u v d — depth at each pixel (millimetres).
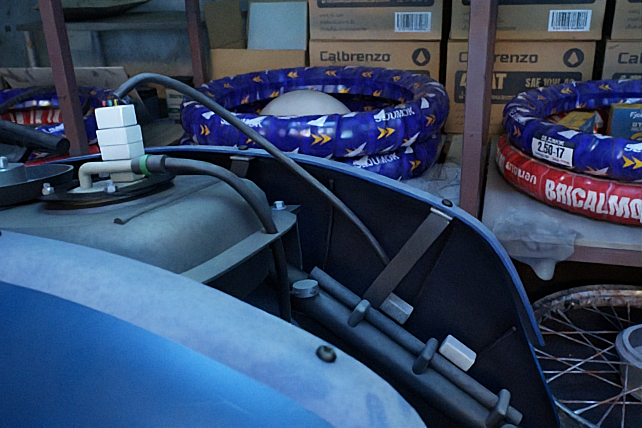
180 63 2145
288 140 1071
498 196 1129
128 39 2166
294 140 1069
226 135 1114
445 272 599
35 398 275
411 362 532
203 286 301
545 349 1110
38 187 488
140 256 376
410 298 635
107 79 1602
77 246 324
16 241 328
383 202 587
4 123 692
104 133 465
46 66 2178
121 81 1602
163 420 259
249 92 1471
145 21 1732
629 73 1415
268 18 1881
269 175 627
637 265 944
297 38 1855
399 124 1105
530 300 1265
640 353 1007
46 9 1063
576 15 1392
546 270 1379
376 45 1557
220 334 274
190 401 260
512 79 1495
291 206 550
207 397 260
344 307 548
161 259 381
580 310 1224
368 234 543
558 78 1467
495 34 1366
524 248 985
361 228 542
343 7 1535
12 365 281
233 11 1823
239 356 269
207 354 271
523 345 558
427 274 605
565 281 1331
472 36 884
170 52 2140
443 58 1630
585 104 1357
